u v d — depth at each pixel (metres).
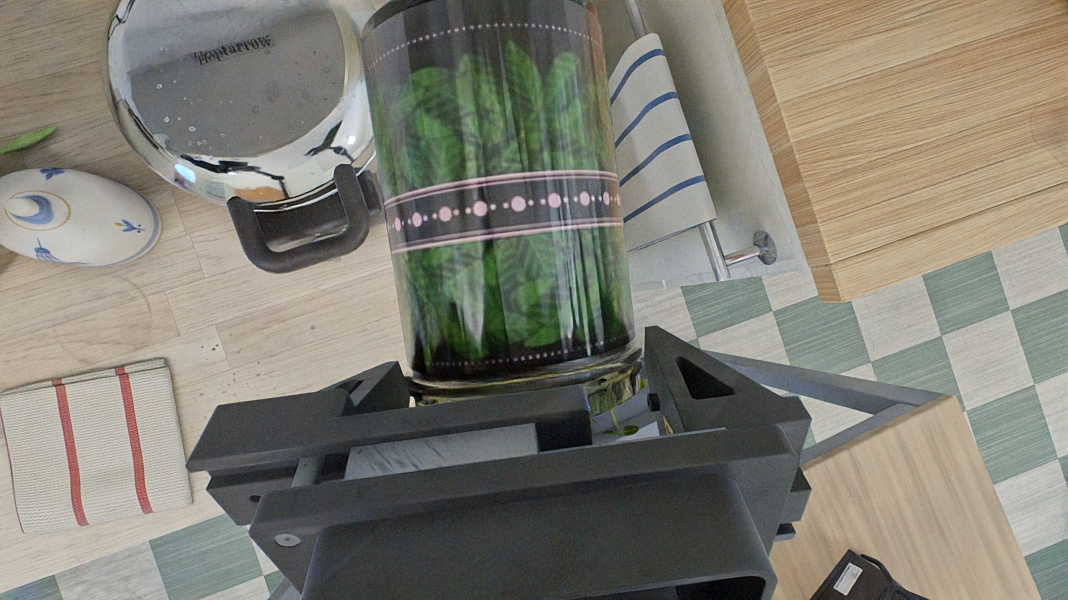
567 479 0.099
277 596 0.938
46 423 0.450
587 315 0.150
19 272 0.455
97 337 0.460
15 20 0.458
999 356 1.534
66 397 0.452
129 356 0.462
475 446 0.110
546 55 0.142
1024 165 0.549
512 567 0.091
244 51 0.370
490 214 0.141
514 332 0.144
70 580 1.298
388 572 0.092
